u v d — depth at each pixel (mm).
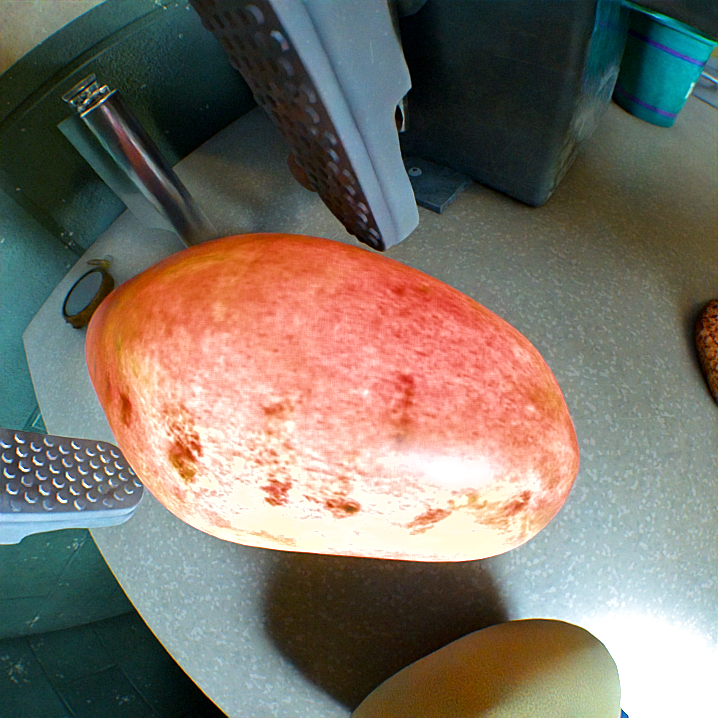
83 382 172
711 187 139
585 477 105
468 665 57
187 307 50
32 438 59
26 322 217
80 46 116
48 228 194
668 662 63
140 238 213
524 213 154
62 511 54
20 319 210
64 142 162
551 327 129
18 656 293
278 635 104
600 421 111
